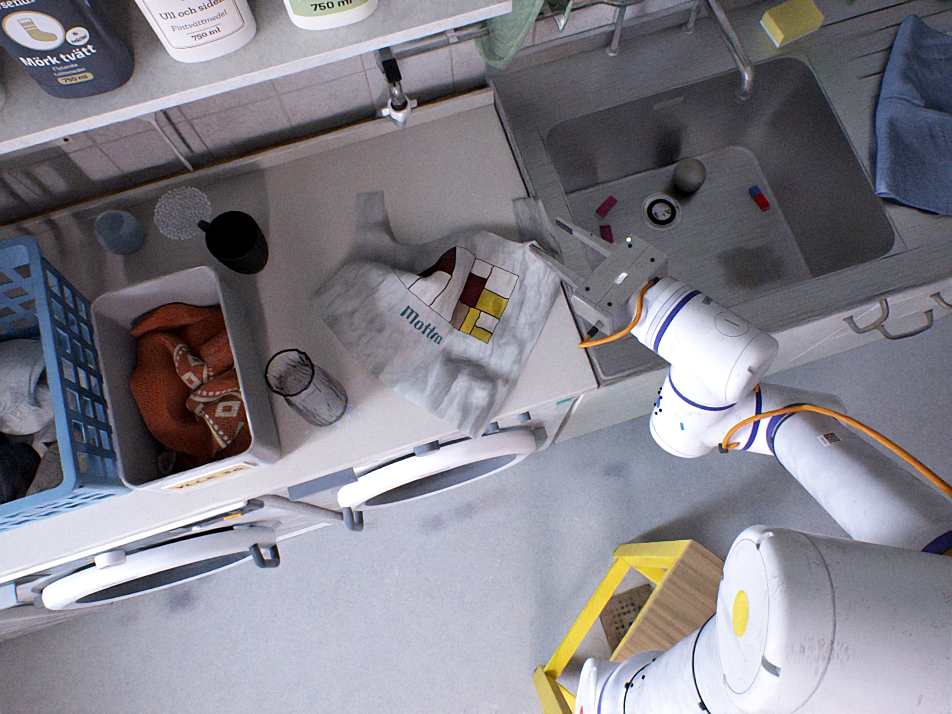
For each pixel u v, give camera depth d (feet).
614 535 6.475
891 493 2.172
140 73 2.610
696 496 6.553
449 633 6.281
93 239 4.094
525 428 5.193
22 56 2.352
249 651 6.271
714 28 4.394
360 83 4.086
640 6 4.208
